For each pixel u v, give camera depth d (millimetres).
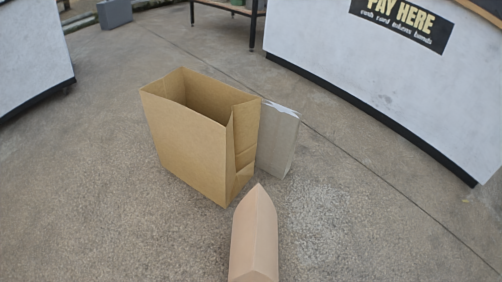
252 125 620
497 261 522
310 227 681
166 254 577
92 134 883
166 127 614
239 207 512
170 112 565
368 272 572
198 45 1658
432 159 955
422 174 876
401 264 584
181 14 2399
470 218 698
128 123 956
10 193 584
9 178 630
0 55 618
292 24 1231
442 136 864
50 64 902
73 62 1424
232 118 546
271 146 727
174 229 636
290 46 1323
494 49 516
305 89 1286
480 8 476
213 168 602
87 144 838
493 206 737
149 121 641
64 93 1090
